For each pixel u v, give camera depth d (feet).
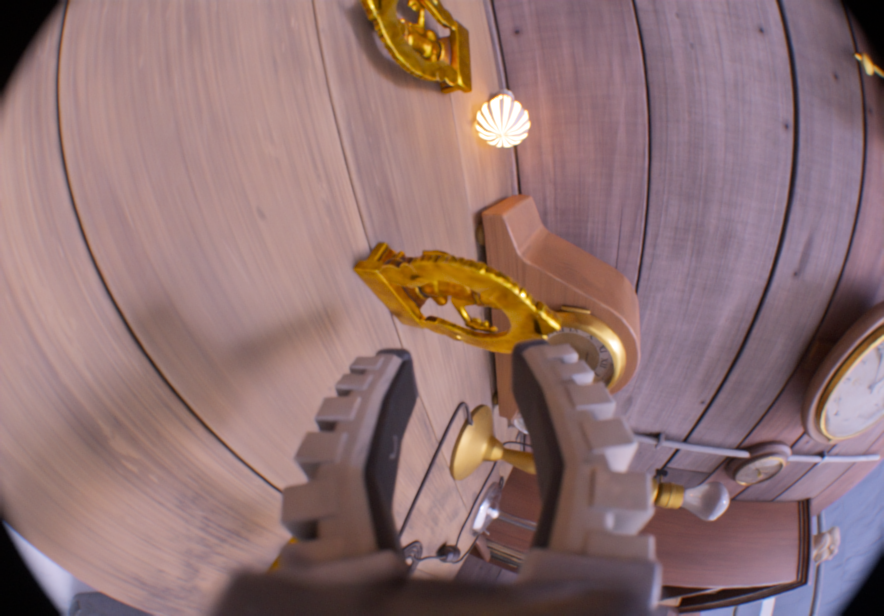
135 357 0.240
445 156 0.820
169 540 0.232
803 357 0.834
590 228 1.266
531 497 2.353
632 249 1.206
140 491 0.213
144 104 0.175
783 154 0.554
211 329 0.349
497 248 1.026
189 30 0.173
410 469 0.912
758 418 1.153
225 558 0.324
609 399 0.209
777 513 1.125
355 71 0.472
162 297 0.274
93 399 0.173
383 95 0.558
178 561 0.231
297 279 0.481
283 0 0.271
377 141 0.580
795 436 0.980
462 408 1.215
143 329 0.251
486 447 1.272
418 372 0.875
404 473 0.882
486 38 0.910
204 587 0.256
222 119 0.291
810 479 0.915
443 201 0.853
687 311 1.193
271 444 0.455
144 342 0.253
